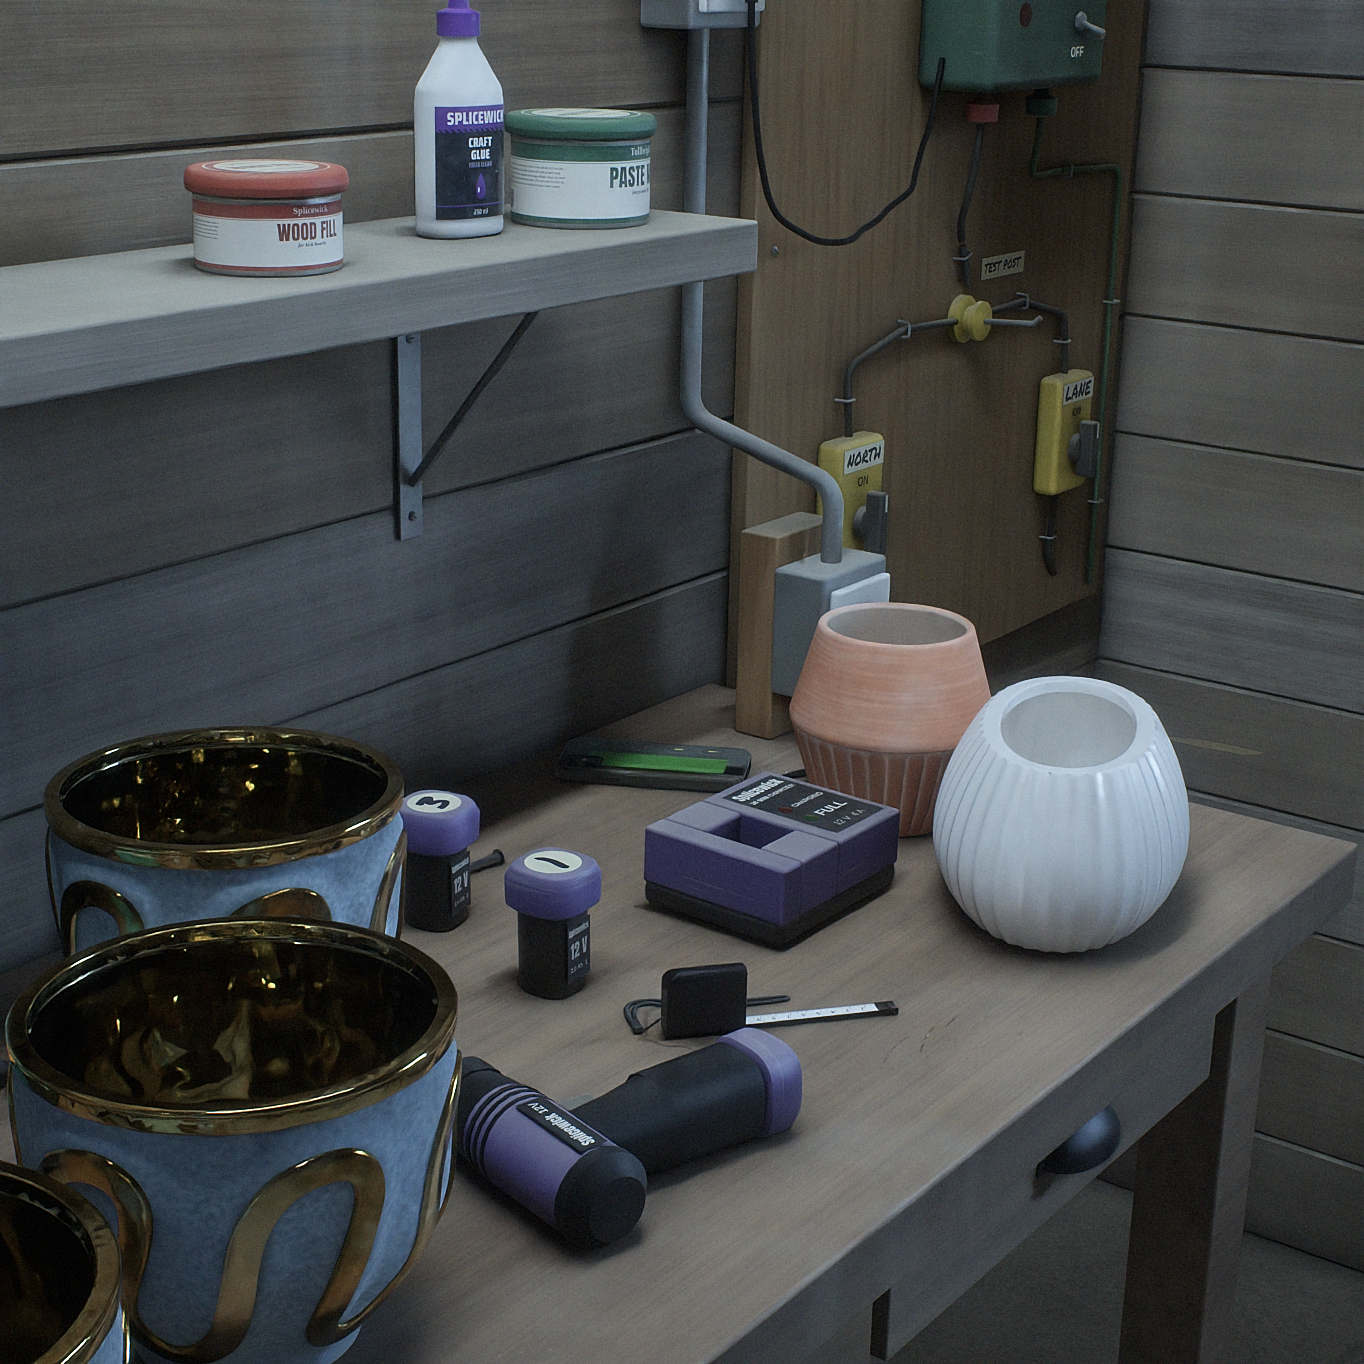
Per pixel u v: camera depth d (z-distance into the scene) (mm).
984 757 1592
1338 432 2594
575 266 1556
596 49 1840
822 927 1628
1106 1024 1493
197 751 1466
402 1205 1075
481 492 1837
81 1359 840
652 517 2030
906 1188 1294
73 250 1468
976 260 2361
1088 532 2703
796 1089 1332
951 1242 1473
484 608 1869
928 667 1734
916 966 1570
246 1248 1024
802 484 2181
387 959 1169
